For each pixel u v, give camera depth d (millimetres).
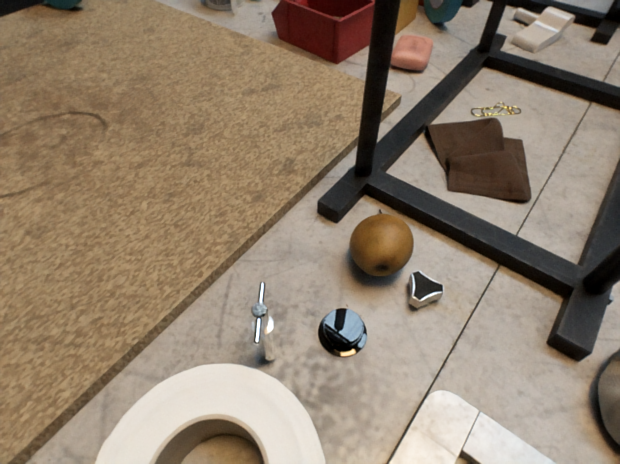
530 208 474
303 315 385
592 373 349
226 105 577
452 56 704
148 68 643
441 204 451
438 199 456
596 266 369
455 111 599
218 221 437
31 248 413
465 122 548
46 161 499
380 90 388
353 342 351
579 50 719
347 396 337
